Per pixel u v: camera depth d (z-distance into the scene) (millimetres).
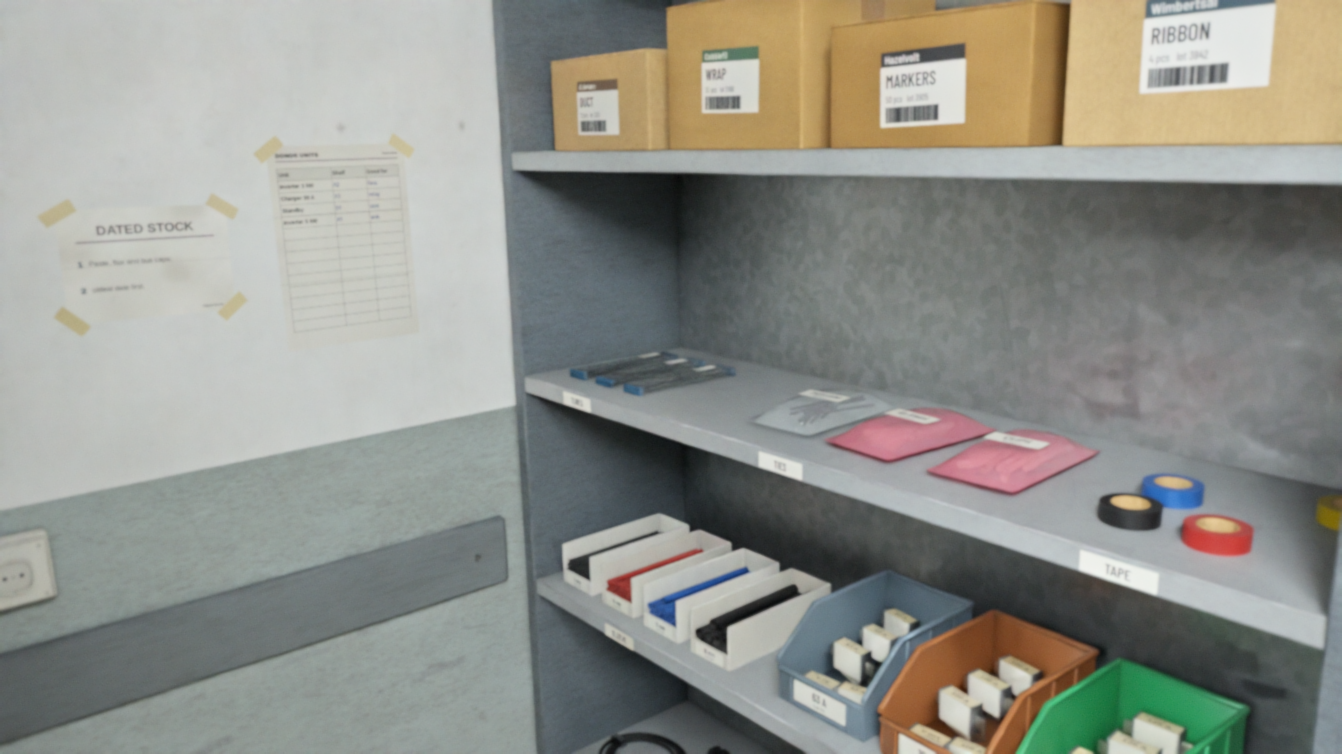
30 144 1292
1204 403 1219
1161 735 1179
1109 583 1353
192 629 1496
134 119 1361
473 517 1790
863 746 1315
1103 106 969
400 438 1678
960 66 1075
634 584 1668
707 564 1722
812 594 1601
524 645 1903
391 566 1683
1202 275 1197
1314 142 835
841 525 1713
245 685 1580
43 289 1327
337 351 1587
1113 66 956
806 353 1710
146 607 1470
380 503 1674
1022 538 1041
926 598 1495
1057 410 1370
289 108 1484
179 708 1522
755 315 1790
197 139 1413
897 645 1333
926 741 1234
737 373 1737
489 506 1807
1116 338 1290
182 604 1492
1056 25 1033
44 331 1335
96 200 1348
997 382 1435
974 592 1524
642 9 1788
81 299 1355
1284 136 852
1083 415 1342
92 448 1393
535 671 1892
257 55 1445
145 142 1374
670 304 1935
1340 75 813
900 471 1216
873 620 1544
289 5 1461
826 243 1637
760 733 1969
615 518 1934
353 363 1607
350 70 1530
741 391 1614
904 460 1257
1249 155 819
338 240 1559
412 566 1707
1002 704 1272
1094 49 967
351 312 1589
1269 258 1139
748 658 1528
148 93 1366
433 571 1734
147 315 1408
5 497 1337
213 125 1423
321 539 1620
